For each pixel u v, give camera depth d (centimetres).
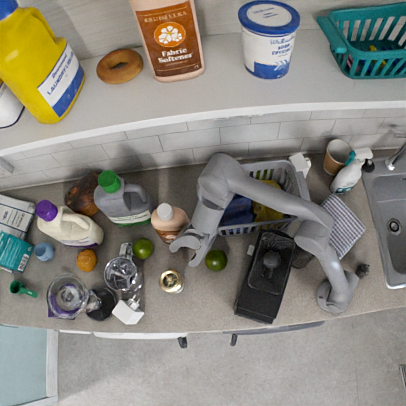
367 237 85.1
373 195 89.2
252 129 91.4
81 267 104.7
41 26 44.9
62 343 186.8
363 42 49.0
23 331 156.1
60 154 105.0
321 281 84.6
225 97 52.1
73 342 185.5
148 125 55.7
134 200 96.3
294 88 49.5
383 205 108.1
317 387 139.4
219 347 164.2
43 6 51.4
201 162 110.5
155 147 102.1
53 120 58.4
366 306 77.3
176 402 156.7
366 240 84.9
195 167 110.6
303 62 51.5
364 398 129.1
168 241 95.2
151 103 55.6
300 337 154.1
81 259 105.4
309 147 98.9
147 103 55.8
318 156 100.3
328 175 96.7
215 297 91.6
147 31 44.8
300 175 85.3
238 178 55.1
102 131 57.2
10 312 106.2
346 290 68.4
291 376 146.4
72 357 181.6
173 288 84.9
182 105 53.6
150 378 166.0
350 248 85.6
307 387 141.1
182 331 89.9
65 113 59.0
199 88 54.4
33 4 50.5
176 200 107.4
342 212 84.2
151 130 93.2
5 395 127.9
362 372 134.9
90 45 62.9
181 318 91.6
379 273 79.7
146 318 94.2
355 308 78.2
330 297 72.2
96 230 102.4
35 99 52.1
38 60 47.0
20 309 105.7
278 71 48.8
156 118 53.9
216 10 53.6
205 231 70.4
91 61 65.6
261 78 51.5
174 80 55.5
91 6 52.7
